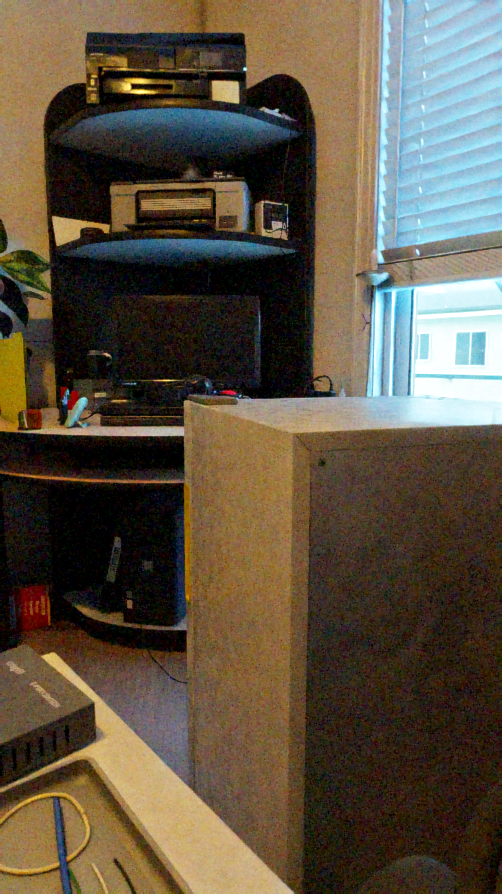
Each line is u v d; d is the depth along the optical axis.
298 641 0.598
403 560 0.629
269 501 0.630
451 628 0.665
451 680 0.675
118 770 0.330
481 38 1.514
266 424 0.631
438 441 0.624
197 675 0.976
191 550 0.980
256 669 0.694
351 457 0.590
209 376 1.933
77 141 1.940
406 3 1.667
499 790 0.096
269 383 2.117
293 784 0.619
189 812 0.300
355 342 1.882
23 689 0.364
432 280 1.652
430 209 1.673
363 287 1.843
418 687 0.660
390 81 1.715
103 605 1.923
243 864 0.269
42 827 0.285
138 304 1.898
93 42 1.705
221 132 1.863
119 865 0.262
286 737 0.614
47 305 2.091
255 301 1.911
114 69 1.626
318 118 1.935
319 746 0.624
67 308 2.054
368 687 0.636
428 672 0.662
